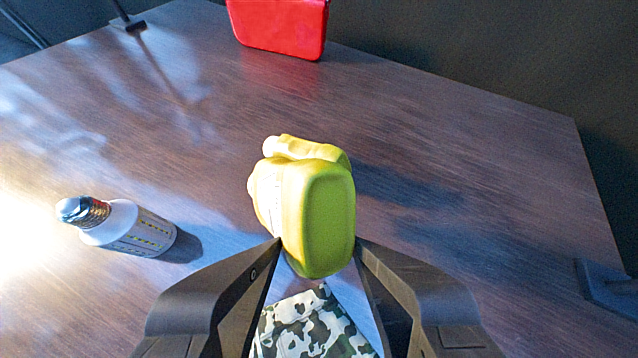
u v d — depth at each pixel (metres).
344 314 0.232
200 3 0.661
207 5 0.657
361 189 0.337
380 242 0.292
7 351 0.207
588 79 0.493
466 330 0.060
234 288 0.073
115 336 0.218
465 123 0.446
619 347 0.248
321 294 0.233
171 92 0.427
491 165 0.387
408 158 0.381
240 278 0.077
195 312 0.060
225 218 0.294
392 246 0.291
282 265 0.266
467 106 0.479
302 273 0.109
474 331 0.060
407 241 0.296
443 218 0.320
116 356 0.210
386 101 0.466
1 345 0.209
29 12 1.329
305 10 0.438
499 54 0.523
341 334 0.221
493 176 0.373
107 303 0.232
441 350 0.055
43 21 1.344
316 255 0.109
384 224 0.307
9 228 0.266
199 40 0.543
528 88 0.553
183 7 0.636
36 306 0.227
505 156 0.402
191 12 0.623
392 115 0.442
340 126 0.412
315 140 0.387
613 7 0.402
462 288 0.065
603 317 0.264
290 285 0.255
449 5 0.492
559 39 0.462
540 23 0.455
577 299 0.273
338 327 0.223
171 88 0.433
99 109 0.386
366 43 0.632
